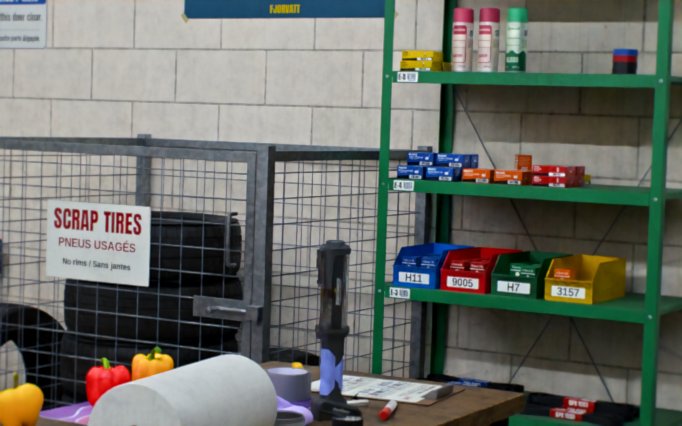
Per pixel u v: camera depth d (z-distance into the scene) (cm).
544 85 448.9
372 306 534.0
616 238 487.7
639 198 435.3
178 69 573.1
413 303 520.0
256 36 554.9
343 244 290.4
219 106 564.2
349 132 536.4
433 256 484.1
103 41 590.8
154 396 229.3
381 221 478.1
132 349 500.5
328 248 289.0
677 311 478.3
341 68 537.2
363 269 535.3
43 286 610.4
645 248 482.9
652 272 434.0
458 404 313.2
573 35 492.8
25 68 611.4
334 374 291.5
